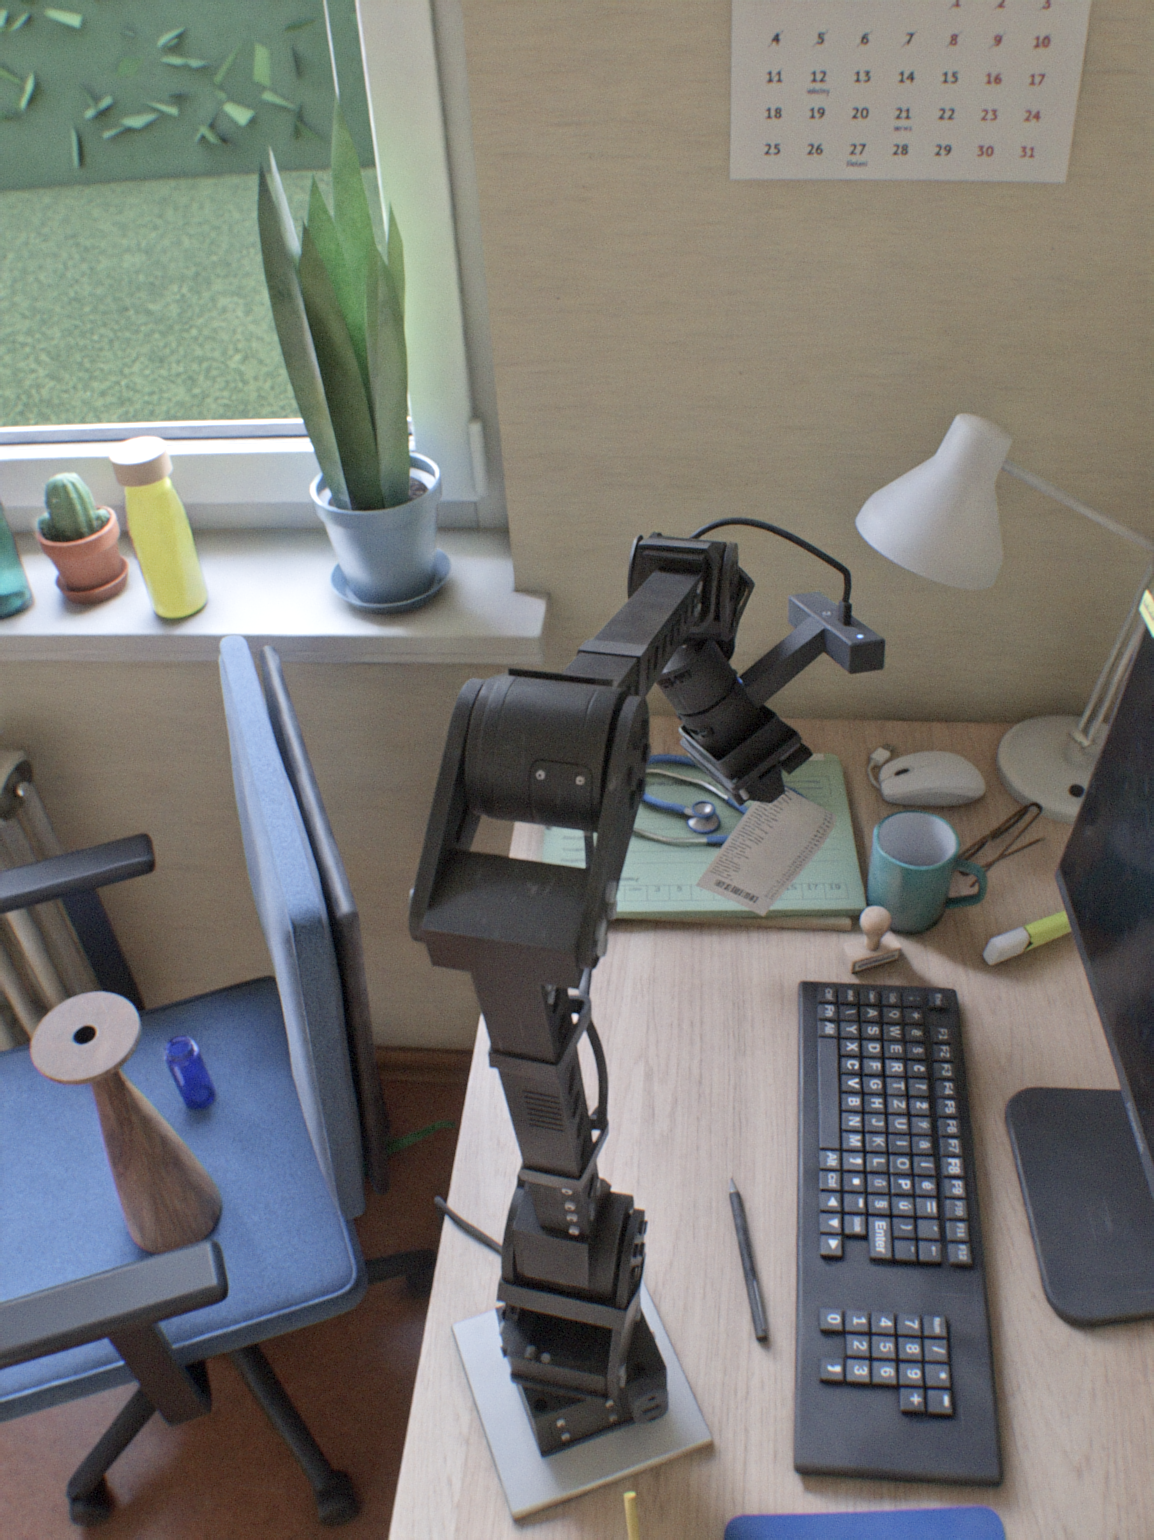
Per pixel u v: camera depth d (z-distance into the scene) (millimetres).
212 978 1950
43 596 1482
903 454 1294
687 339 1234
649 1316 947
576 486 1350
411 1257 1710
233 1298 1279
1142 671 966
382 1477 1563
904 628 1432
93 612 1450
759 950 1228
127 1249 1316
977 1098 1090
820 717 1524
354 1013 1077
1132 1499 832
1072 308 1178
